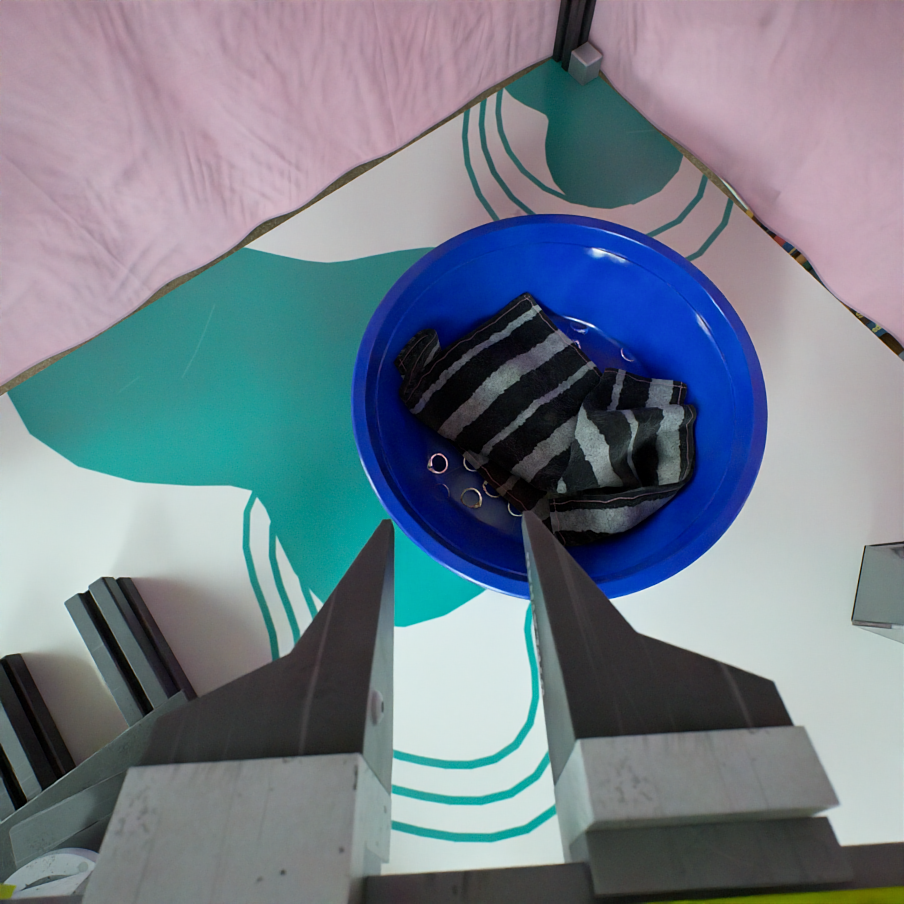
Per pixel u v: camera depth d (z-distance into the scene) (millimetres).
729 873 78
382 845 97
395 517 405
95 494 516
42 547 503
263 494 513
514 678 467
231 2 398
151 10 378
